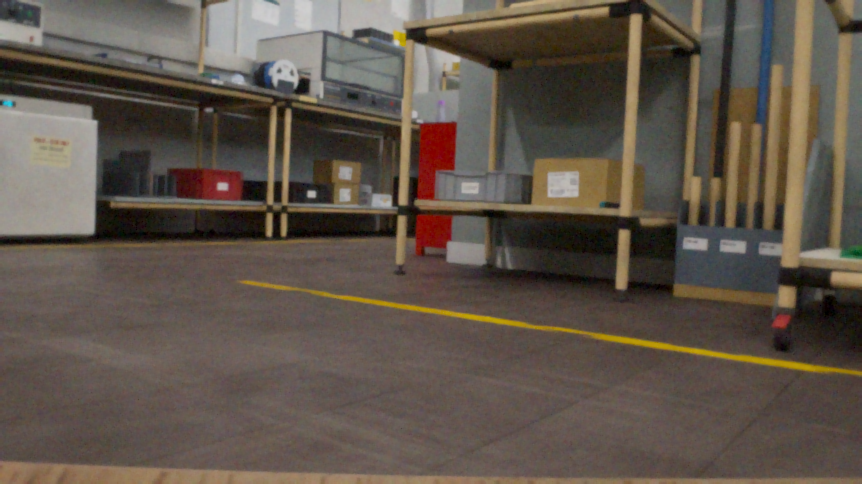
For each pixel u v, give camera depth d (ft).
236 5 13.772
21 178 8.705
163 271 6.630
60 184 9.111
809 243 5.688
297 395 2.700
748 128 7.034
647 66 7.712
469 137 9.065
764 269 6.094
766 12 6.880
